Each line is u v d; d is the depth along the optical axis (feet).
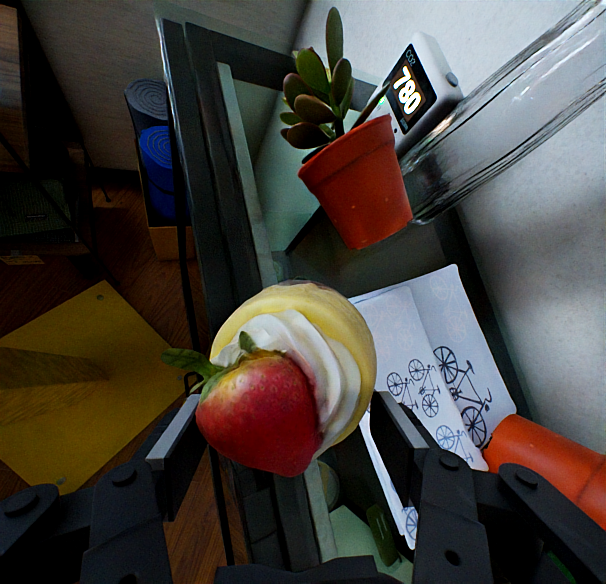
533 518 0.197
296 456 0.290
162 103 2.160
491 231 1.113
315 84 0.589
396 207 0.648
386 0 1.421
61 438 2.523
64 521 0.194
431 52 0.807
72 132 2.593
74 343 2.748
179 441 0.263
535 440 0.699
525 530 0.213
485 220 1.128
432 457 0.247
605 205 0.816
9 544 0.164
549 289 0.966
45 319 2.699
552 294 0.960
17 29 1.508
